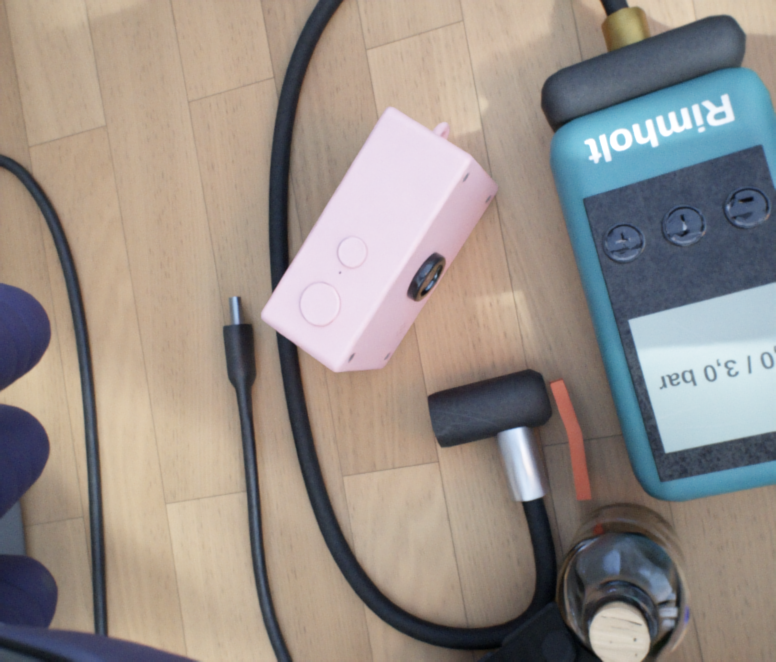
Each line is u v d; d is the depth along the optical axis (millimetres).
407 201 295
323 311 302
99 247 399
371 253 299
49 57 409
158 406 388
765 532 315
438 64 354
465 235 341
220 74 383
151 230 391
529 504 326
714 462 276
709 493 282
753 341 274
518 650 307
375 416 358
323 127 368
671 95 286
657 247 283
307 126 371
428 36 356
